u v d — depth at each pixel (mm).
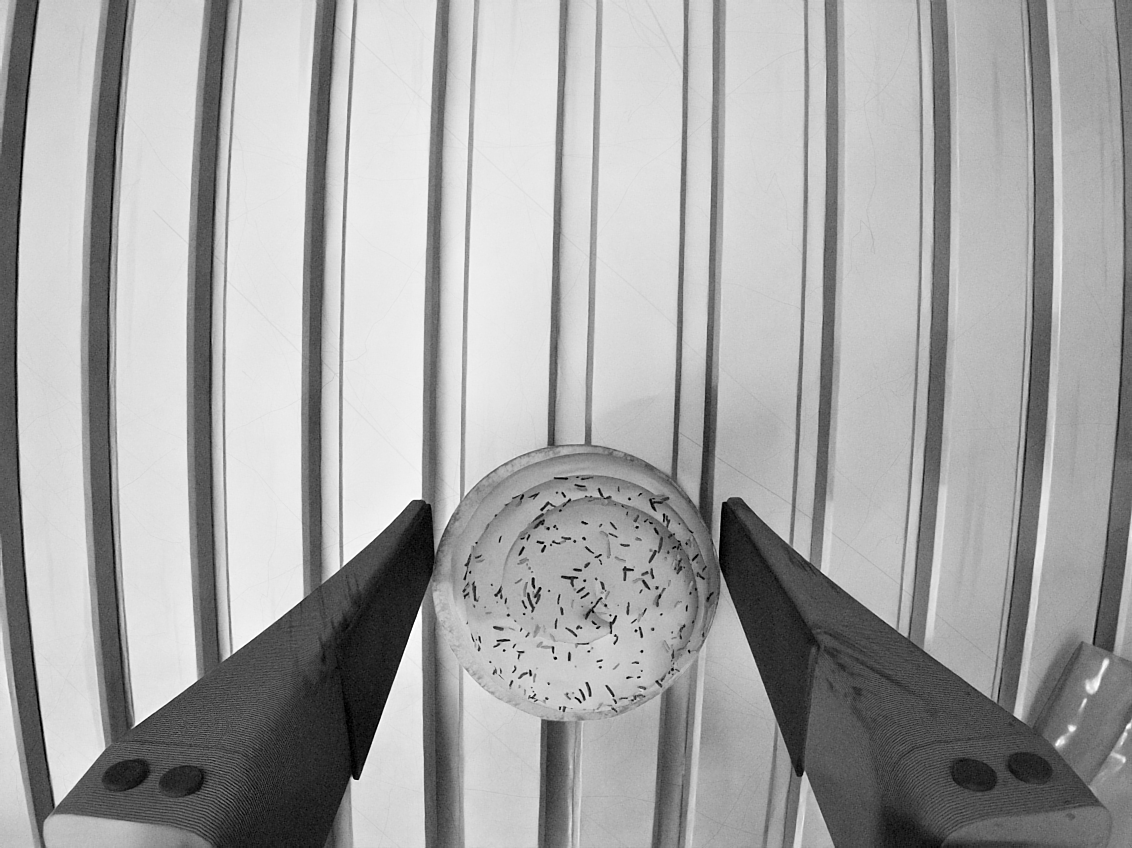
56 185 188
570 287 203
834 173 193
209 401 204
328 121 199
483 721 199
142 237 189
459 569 156
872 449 195
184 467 194
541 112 188
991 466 195
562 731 212
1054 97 189
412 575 146
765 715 200
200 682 88
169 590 196
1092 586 198
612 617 143
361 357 192
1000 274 192
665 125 188
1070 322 193
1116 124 188
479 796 201
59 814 63
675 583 143
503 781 201
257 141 187
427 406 194
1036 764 68
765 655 126
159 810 65
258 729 79
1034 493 201
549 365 192
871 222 190
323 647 99
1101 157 189
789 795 213
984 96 188
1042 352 199
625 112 188
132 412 192
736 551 150
